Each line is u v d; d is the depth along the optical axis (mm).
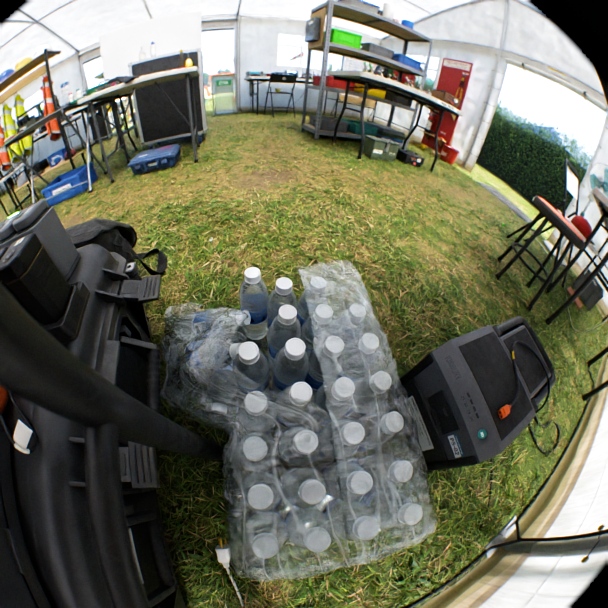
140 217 934
